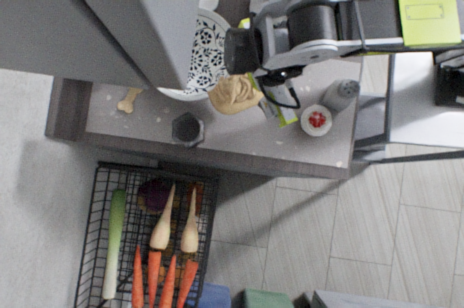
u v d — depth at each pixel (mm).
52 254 747
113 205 916
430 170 1657
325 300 1349
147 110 743
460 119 786
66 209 783
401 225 1645
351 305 1364
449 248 1642
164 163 1652
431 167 1657
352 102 746
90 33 123
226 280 1630
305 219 1644
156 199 1122
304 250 1638
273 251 1637
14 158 566
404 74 789
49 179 688
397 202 1650
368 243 1641
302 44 389
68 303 871
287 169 742
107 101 744
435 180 1655
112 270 918
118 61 153
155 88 745
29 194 625
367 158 1506
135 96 738
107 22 115
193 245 911
